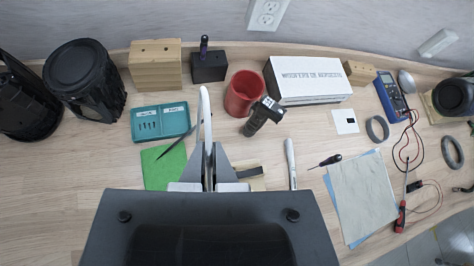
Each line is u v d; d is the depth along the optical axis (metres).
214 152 0.151
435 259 1.450
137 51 0.392
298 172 0.512
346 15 0.495
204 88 0.169
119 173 0.422
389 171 0.579
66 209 0.368
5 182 0.352
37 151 0.385
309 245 0.084
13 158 0.368
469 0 0.463
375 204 0.529
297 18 0.498
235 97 0.442
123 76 0.489
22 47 0.376
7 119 0.305
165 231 0.067
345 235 0.484
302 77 0.520
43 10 0.317
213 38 0.526
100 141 0.431
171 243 0.061
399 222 0.507
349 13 0.487
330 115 0.586
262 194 0.104
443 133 0.716
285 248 0.064
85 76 0.312
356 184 0.534
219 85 0.538
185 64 0.536
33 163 0.375
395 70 0.738
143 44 0.400
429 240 1.513
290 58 0.531
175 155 0.456
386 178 0.564
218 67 0.481
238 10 0.450
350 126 0.590
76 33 0.384
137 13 0.392
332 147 0.555
